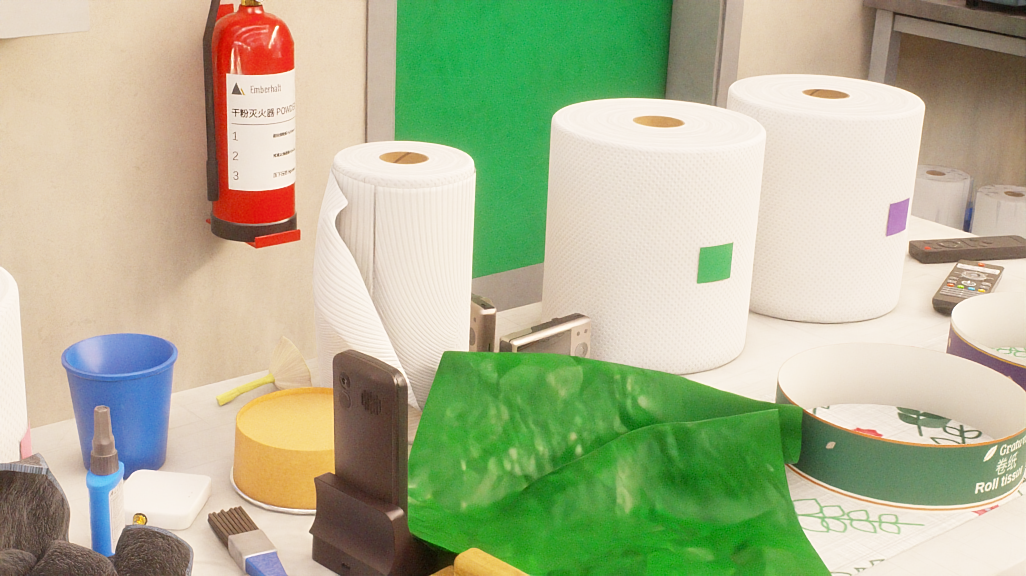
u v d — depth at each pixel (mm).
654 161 1316
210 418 1262
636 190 1328
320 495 1040
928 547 1106
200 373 2824
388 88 2897
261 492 1118
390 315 1211
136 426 1134
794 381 1300
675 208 1330
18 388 927
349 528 1026
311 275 2921
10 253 2515
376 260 1198
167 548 966
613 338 1379
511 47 3276
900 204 1516
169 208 2681
